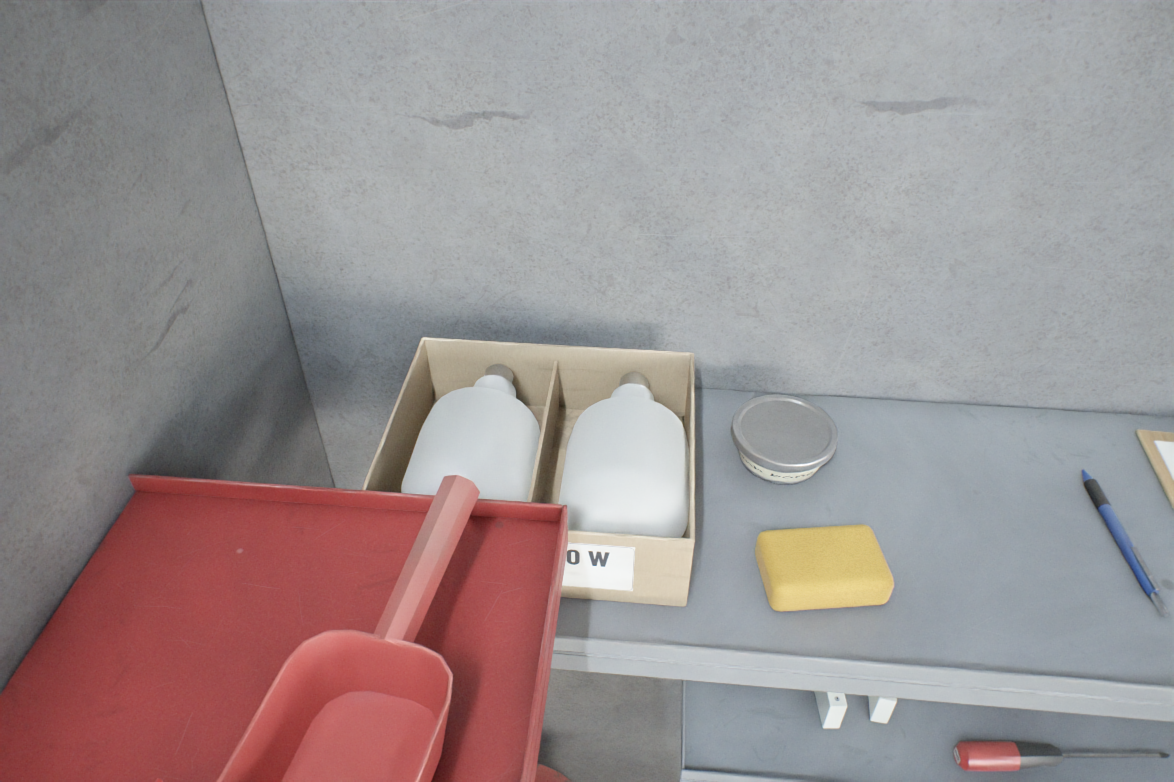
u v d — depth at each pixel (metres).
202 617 0.510
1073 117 0.628
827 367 0.797
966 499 0.714
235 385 0.728
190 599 0.520
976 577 0.654
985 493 0.719
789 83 0.632
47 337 0.498
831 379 0.806
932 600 0.638
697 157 0.676
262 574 0.534
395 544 0.552
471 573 0.534
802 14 0.600
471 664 0.486
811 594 0.614
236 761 0.396
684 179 0.689
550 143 0.680
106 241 0.546
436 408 0.671
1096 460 0.748
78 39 0.508
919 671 0.581
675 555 0.596
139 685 0.477
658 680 1.168
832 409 0.800
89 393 0.538
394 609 0.453
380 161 0.704
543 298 0.777
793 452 0.710
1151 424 0.783
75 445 0.528
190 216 0.642
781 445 0.716
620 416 0.645
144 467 0.602
